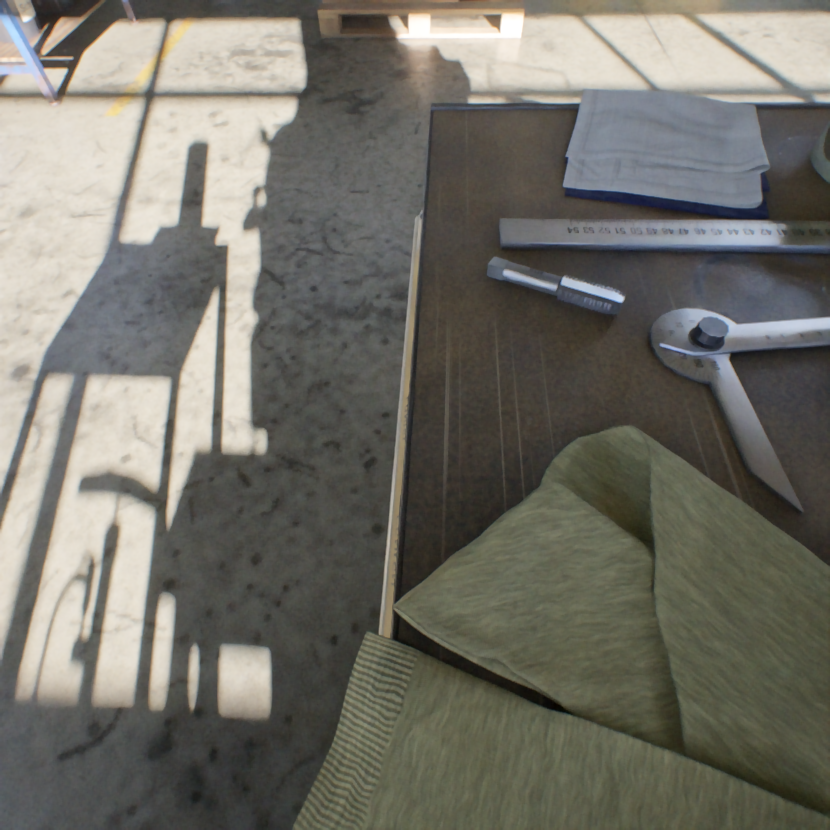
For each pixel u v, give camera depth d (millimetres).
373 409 1485
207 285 1829
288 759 998
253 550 1248
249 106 2637
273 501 1323
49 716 1055
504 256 330
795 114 423
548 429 251
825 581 197
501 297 307
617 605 197
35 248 1991
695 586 197
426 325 296
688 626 190
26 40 2502
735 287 305
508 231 335
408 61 2897
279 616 1156
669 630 188
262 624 1147
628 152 381
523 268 304
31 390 1570
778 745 163
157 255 1940
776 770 160
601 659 186
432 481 237
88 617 1169
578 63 2806
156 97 2734
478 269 323
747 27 3015
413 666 189
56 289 1844
